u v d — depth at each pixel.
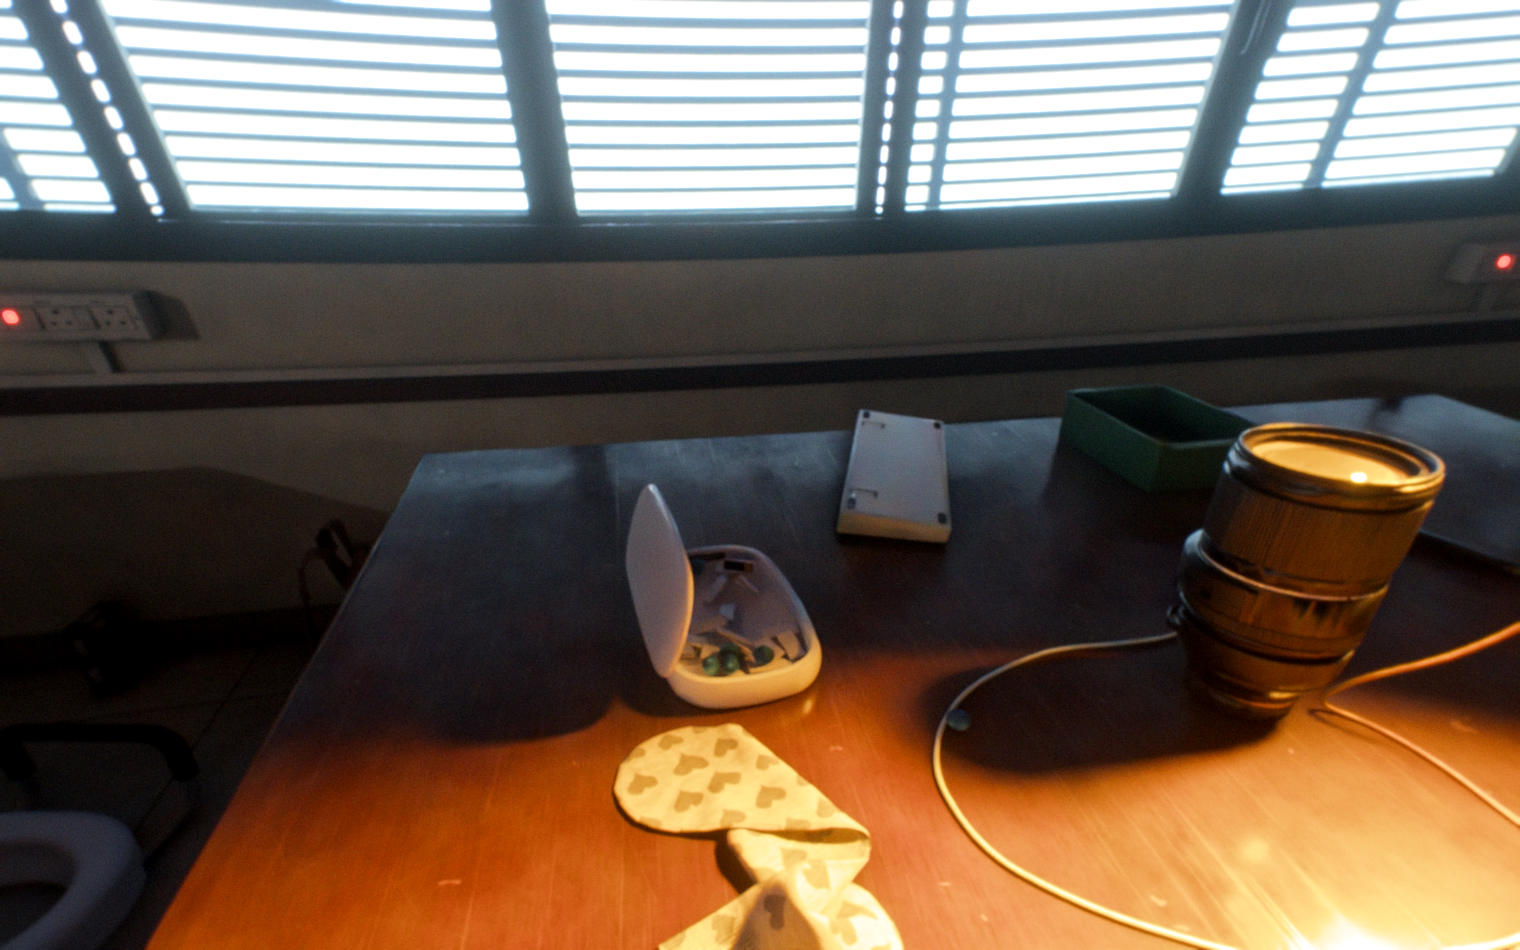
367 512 1.829
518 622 0.690
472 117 2.441
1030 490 0.911
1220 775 0.549
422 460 0.989
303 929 0.460
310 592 1.917
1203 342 1.888
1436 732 0.591
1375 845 0.508
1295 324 1.893
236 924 0.464
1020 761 0.553
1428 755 0.568
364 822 0.516
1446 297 1.929
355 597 0.729
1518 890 0.489
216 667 1.893
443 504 0.885
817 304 1.718
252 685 1.834
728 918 0.450
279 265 1.541
